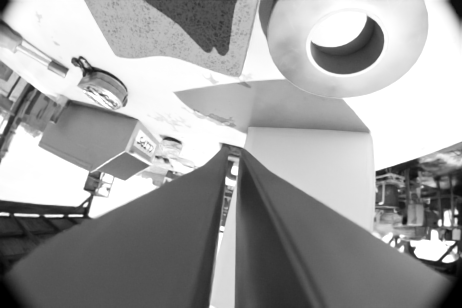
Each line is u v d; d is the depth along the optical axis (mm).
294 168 174
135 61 139
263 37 93
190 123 256
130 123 291
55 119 252
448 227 1337
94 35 108
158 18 67
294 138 187
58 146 262
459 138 88
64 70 157
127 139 281
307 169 167
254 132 213
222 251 168
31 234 1359
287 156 182
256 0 52
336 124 158
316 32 78
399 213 1702
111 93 166
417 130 113
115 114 294
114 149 273
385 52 56
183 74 147
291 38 71
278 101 153
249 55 110
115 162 397
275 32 71
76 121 282
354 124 147
